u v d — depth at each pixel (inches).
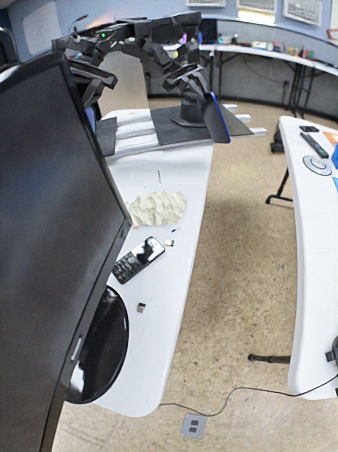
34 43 81.19
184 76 17.98
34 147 6.06
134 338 12.83
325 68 56.26
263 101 99.17
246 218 49.22
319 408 19.25
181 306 14.31
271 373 26.73
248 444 17.85
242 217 49.51
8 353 4.82
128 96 70.01
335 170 23.49
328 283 13.90
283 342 30.09
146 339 12.77
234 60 85.16
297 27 57.88
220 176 59.98
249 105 100.09
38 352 6.42
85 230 9.88
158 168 24.90
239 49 63.80
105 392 10.03
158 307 14.29
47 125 6.40
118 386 10.53
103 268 11.76
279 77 85.33
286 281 37.84
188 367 29.35
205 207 52.38
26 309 6.15
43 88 5.63
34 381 5.72
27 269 6.33
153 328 13.28
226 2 58.41
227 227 47.90
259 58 80.10
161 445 19.37
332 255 15.50
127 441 19.71
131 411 9.32
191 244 17.65
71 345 8.69
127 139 30.66
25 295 6.16
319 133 30.83
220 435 20.15
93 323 12.90
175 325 13.37
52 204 7.46
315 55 66.39
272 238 44.90
